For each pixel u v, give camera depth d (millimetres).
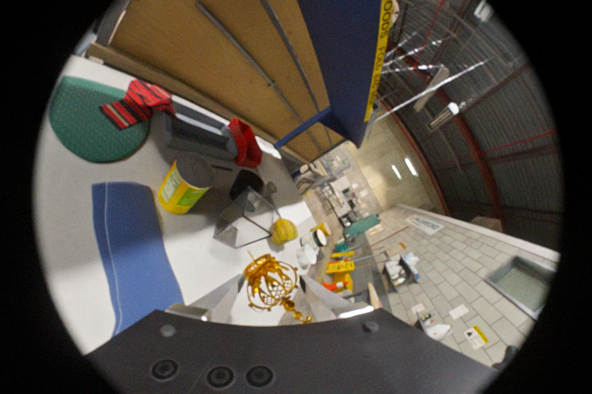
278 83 663
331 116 862
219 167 403
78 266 55
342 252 3895
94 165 105
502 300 542
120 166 149
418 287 1725
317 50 368
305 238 605
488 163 2596
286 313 1353
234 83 537
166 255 168
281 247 482
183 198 199
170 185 182
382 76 5698
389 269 2427
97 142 109
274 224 444
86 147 91
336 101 608
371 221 6017
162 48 234
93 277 67
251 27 332
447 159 4710
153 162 215
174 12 162
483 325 541
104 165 121
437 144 4897
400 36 2934
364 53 201
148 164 203
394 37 3210
